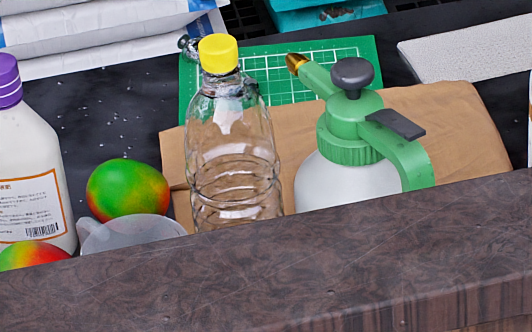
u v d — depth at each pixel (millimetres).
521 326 1123
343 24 1816
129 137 1676
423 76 1706
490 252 1095
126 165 1495
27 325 1077
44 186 1464
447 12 1817
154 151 1652
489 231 1113
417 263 1092
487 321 1092
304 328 1061
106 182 1488
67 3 2903
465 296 1074
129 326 1068
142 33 2969
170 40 3003
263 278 1095
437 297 1069
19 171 1450
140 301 1087
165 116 1701
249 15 3252
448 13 1815
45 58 2979
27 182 1457
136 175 1496
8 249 1427
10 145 1437
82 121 1707
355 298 1070
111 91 1749
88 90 1754
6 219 1482
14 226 1487
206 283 1096
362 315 1065
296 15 3067
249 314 1067
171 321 1068
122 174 1489
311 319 1059
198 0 2957
